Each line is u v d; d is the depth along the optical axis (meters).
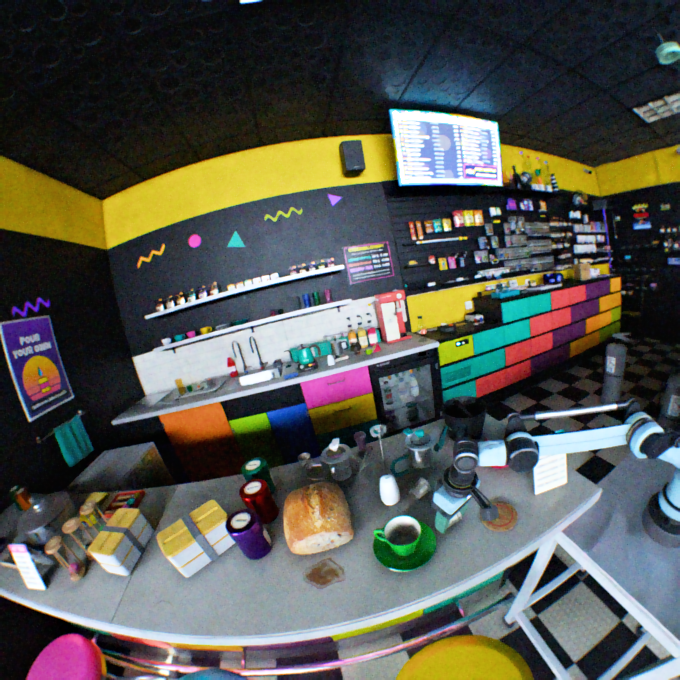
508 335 2.317
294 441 1.956
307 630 0.306
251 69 1.014
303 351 2.051
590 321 2.603
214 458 1.850
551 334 2.459
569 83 1.077
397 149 1.850
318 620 0.326
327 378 1.910
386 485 0.590
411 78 1.324
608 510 0.407
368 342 2.415
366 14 0.724
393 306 2.219
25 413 0.797
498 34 0.780
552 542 0.453
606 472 1.183
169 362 2.180
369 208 2.295
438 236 2.463
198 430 1.782
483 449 0.392
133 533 0.470
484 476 0.607
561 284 2.428
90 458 1.245
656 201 1.949
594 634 0.394
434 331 2.479
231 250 2.125
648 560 0.230
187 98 1.068
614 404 0.328
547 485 0.487
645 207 2.171
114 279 1.909
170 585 0.382
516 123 1.908
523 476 0.558
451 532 0.472
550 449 0.363
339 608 0.348
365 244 2.346
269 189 2.079
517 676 0.217
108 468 1.011
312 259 2.291
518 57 0.955
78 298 1.429
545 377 2.653
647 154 1.750
